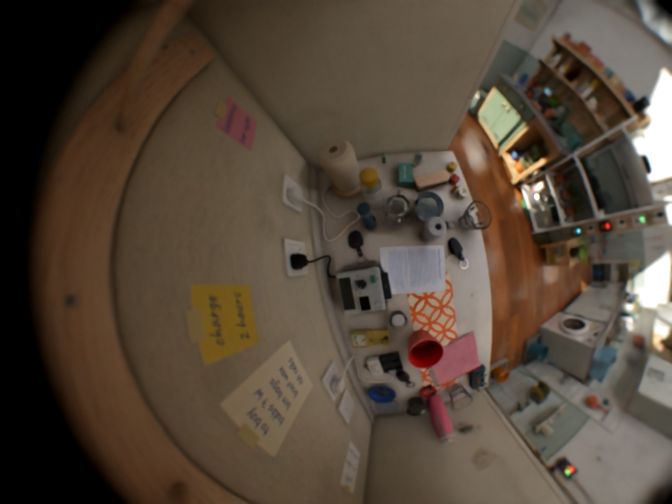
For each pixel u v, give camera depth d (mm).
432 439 257
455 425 290
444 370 424
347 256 443
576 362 557
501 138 1145
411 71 152
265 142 178
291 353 194
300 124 233
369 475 138
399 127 332
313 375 226
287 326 213
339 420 218
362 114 263
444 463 153
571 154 488
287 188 270
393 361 413
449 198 453
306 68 103
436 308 437
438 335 433
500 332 1280
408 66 140
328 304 397
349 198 450
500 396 958
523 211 1340
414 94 216
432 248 445
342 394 292
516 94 599
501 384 1123
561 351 811
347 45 82
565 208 827
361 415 330
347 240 445
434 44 86
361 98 213
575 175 651
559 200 811
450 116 287
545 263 1252
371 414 385
